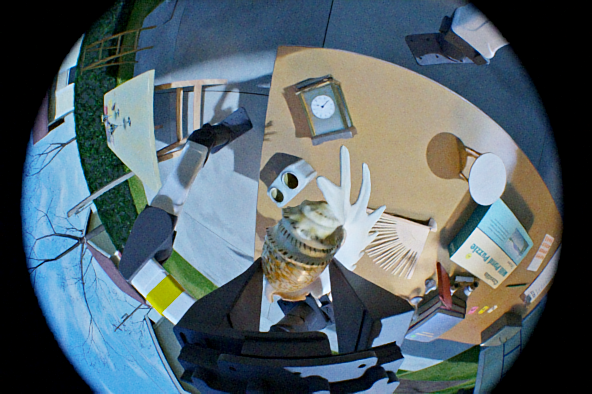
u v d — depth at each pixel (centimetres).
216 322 5.8
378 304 6.6
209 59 114.3
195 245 291.7
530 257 16.5
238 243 214.9
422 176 32.2
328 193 10.2
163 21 97.8
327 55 28.9
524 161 14.0
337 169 41.2
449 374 168.0
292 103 38.1
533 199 14.0
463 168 26.2
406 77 24.3
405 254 42.3
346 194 11.4
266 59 98.8
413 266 42.1
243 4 74.9
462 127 22.7
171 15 91.0
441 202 32.1
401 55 63.4
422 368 193.9
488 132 19.1
